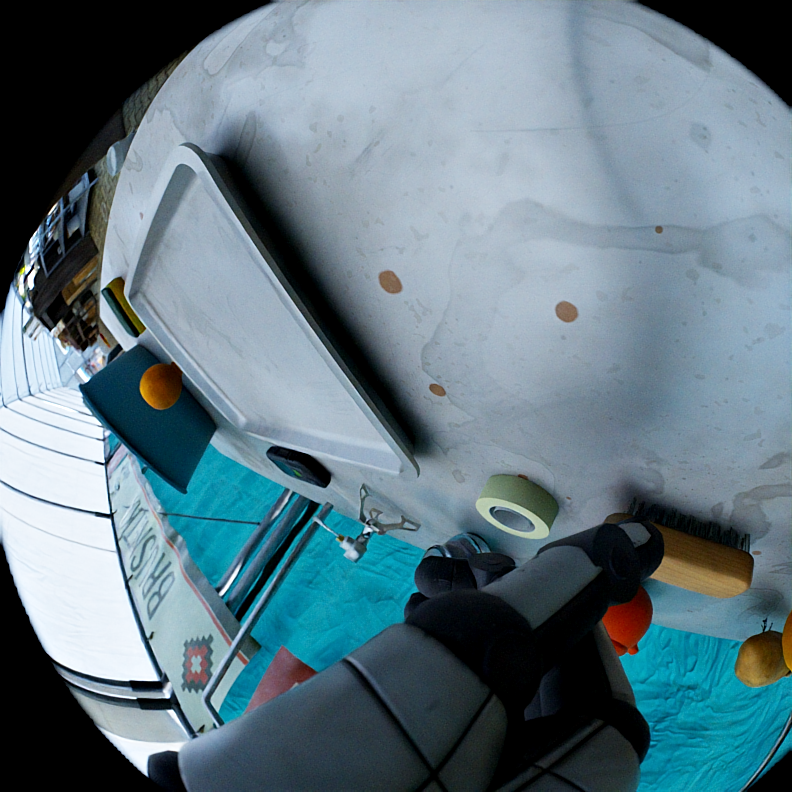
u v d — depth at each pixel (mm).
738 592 144
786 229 58
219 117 101
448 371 179
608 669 72
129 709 510
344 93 83
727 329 92
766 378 95
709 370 107
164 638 855
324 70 76
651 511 178
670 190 72
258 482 1442
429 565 143
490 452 222
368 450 293
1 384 1805
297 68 76
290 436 372
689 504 165
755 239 67
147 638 927
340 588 900
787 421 100
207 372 399
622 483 181
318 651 774
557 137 75
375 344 190
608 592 80
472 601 64
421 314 156
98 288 3820
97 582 1069
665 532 162
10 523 623
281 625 873
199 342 329
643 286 98
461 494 297
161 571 1129
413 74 72
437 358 176
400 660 51
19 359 3255
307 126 99
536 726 53
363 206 122
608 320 115
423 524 431
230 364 327
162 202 138
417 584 143
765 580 179
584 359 133
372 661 51
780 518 134
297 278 166
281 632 861
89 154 672
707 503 157
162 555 1193
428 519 403
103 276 380
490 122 79
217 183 112
